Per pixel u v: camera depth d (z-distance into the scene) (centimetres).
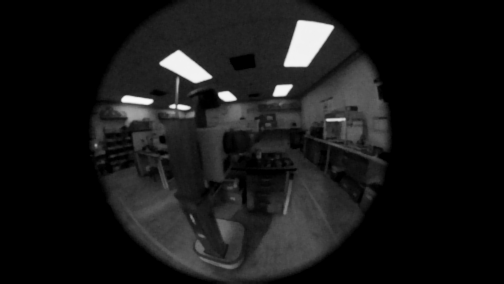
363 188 63.5
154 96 254.3
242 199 121.8
